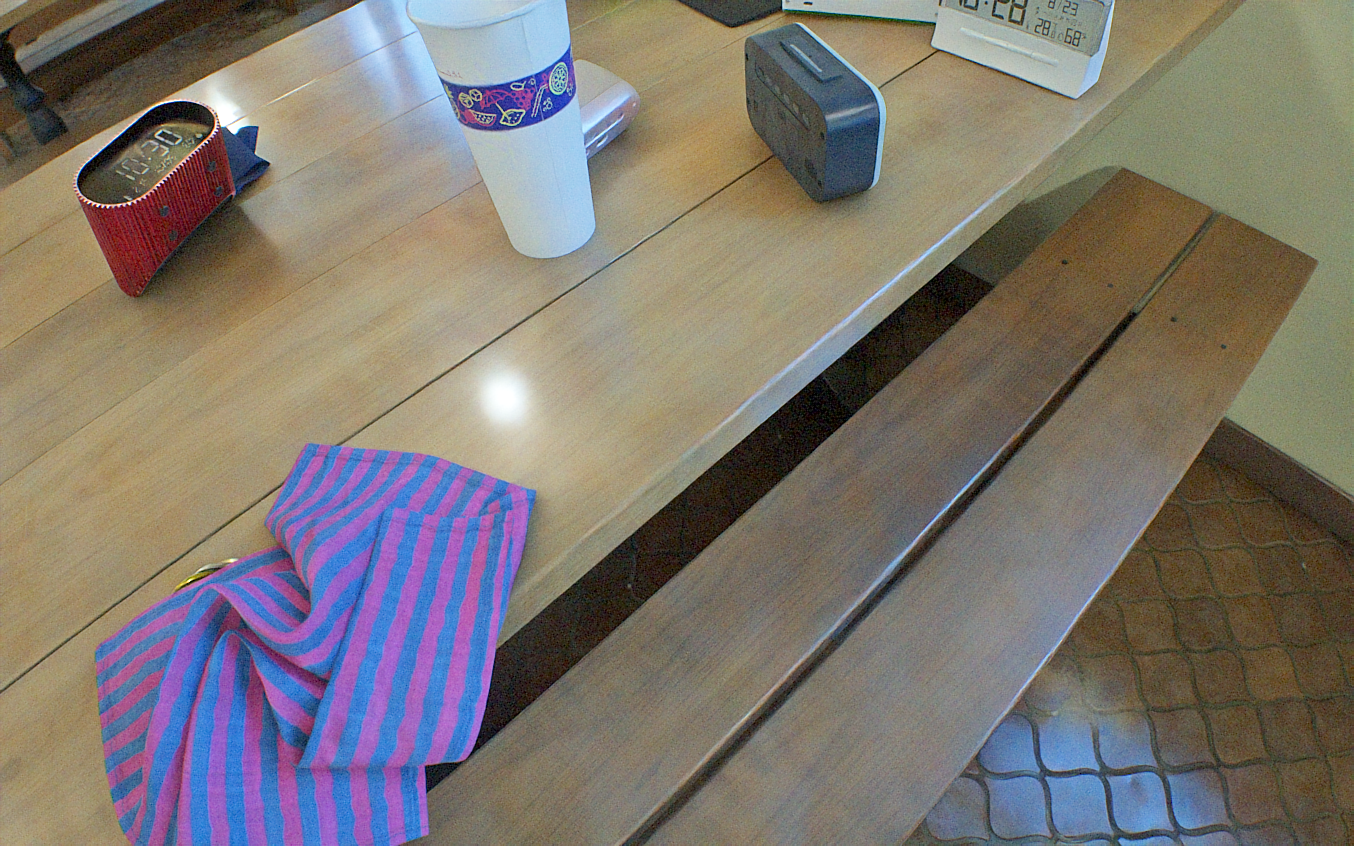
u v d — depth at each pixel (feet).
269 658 1.005
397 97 2.204
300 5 9.393
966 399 2.490
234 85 2.424
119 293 1.750
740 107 1.965
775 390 1.387
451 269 1.658
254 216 1.886
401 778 1.069
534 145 1.413
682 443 1.298
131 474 1.376
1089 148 3.485
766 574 2.167
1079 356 2.558
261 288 1.690
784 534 2.242
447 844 1.786
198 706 0.969
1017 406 2.452
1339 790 2.786
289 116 2.217
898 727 1.867
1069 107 1.840
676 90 2.053
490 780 1.878
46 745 1.041
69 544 1.284
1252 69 2.704
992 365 2.570
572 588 3.805
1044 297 2.749
